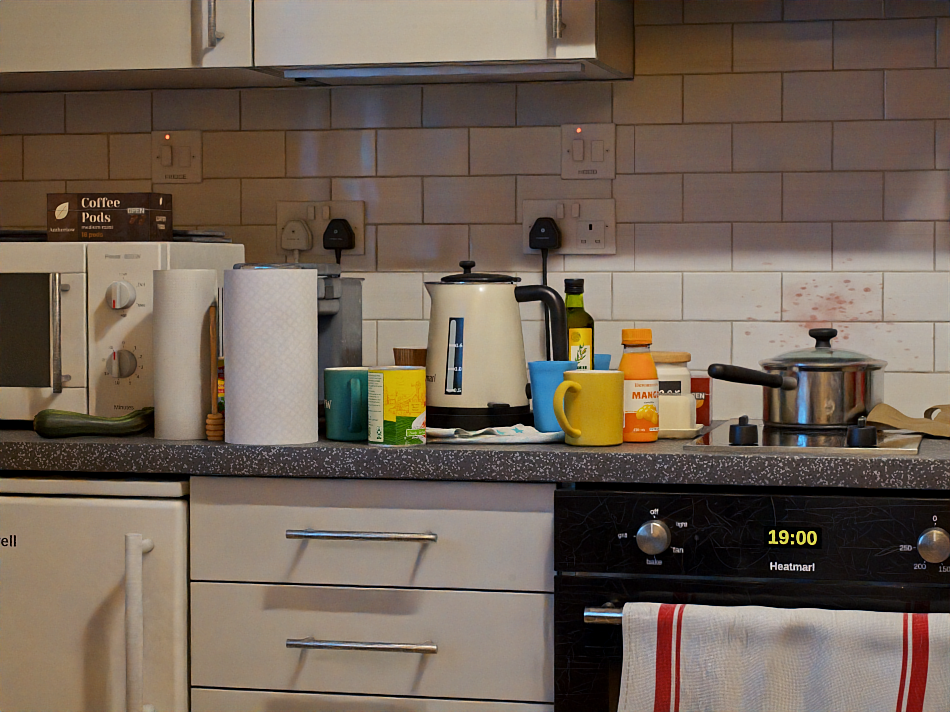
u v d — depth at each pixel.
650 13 3.316
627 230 3.336
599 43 3.037
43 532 2.921
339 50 3.096
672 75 3.312
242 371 2.867
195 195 3.497
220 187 3.486
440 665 2.816
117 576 2.898
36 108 3.555
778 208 3.282
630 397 2.882
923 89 3.226
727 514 2.680
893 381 3.252
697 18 3.300
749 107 3.286
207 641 2.889
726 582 2.683
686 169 3.312
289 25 3.111
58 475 2.972
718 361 3.311
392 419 2.824
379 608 2.832
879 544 2.639
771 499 2.667
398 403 2.823
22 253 3.118
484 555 2.797
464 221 3.395
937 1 3.217
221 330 3.313
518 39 3.035
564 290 3.203
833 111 3.258
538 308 3.373
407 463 2.795
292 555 2.857
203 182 3.493
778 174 3.280
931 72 3.222
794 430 3.021
